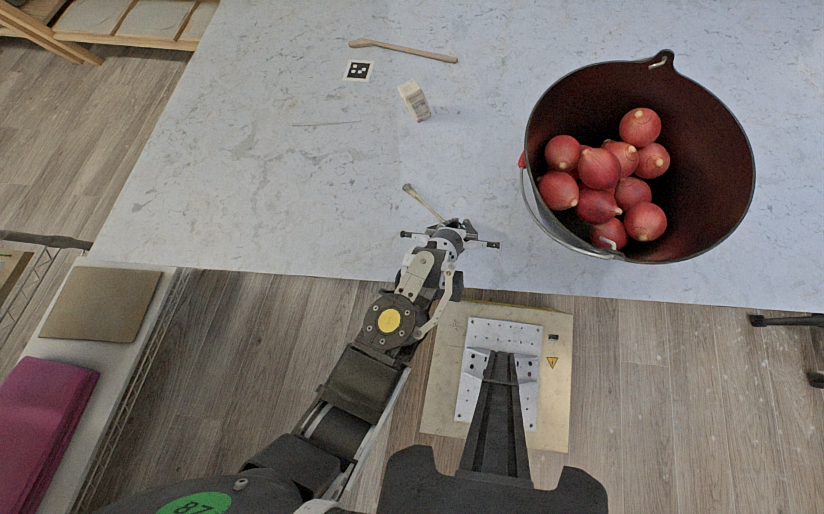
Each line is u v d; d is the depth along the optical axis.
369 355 0.365
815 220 0.632
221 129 0.718
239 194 0.663
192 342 1.243
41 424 0.915
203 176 0.678
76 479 0.921
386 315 0.366
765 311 1.262
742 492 1.064
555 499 0.183
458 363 0.791
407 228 0.634
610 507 1.054
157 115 1.615
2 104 1.648
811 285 0.588
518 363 0.734
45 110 1.632
